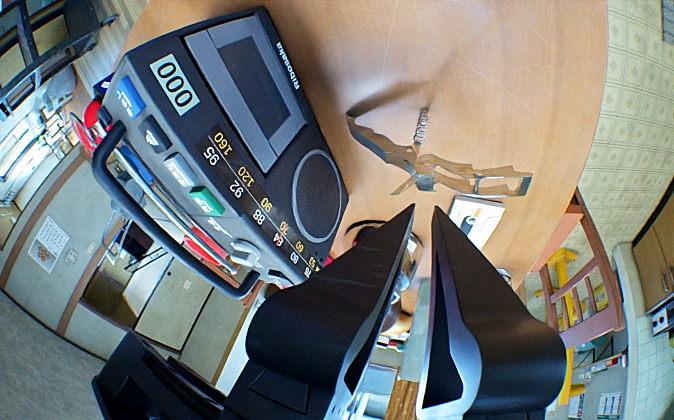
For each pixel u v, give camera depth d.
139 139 0.111
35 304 0.699
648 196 0.461
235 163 0.135
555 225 0.213
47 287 0.910
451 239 0.067
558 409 1.129
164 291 2.371
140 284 4.451
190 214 0.173
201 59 0.103
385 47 0.154
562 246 1.057
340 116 0.218
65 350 0.794
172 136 0.098
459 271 0.054
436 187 0.245
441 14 0.119
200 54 0.102
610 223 0.745
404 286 0.323
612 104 0.402
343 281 0.054
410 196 0.269
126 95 0.075
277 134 0.170
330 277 0.056
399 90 0.179
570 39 0.080
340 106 0.209
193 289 2.798
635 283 0.528
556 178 0.172
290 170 0.188
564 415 0.934
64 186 1.238
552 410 1.241
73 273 1.265
